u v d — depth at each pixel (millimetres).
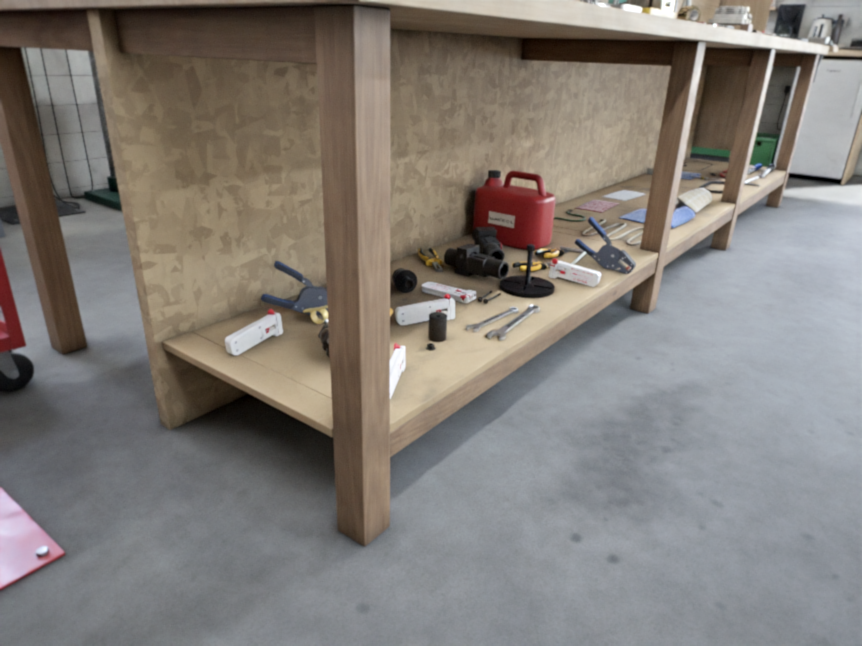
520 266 1793
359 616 965
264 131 1396
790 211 3680
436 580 1035
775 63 3550
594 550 1109
